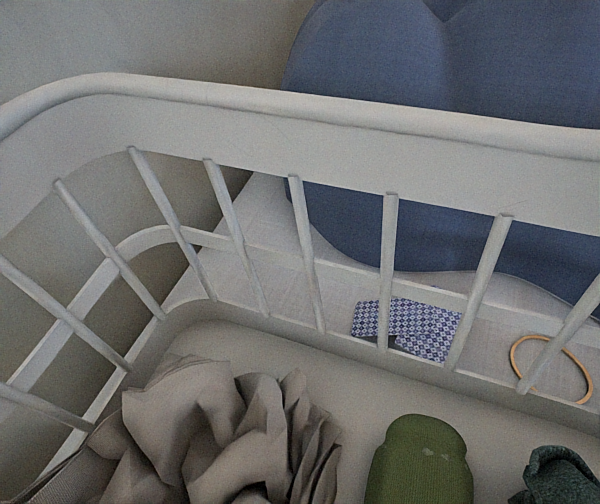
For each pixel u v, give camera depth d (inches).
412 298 10.43
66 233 15.92
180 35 18.80
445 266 15.70
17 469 16.88
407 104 12.89
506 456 11.70
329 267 10.78
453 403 12.77
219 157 9.37
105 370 20.11
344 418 12.82
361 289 15.95
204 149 9.37
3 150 8.44
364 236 15.43
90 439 9.89
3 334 14.54
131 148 10.11
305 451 10.71
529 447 11.79
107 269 11.61
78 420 11.48
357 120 7.26
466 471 10.52
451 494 9.85
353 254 16.47
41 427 17.27
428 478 10.00
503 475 11.43
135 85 8.62
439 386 13.07
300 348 14.41
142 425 9.72
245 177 28.22
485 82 13.21
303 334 13.96
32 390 16.33
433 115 6.83
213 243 12.00
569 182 6.75
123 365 12.81
